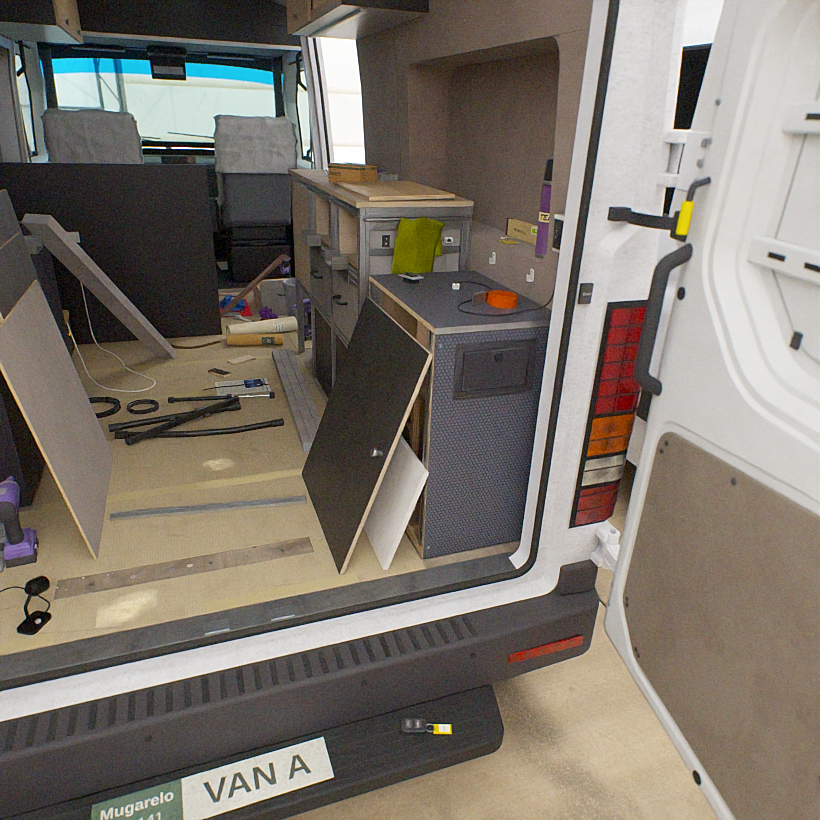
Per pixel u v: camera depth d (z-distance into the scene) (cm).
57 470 164.0
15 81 352.9
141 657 145.7
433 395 158.9
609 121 131.6
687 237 114.3
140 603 161.0
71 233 310.9
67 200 306.5
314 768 147.5
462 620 169.7
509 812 177.7
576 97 144.1
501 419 169.3
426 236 204.3
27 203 301.6
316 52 394.8
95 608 158.8
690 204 107.5
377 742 154.5
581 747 197.1
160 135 988.4
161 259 331.7
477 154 232.4
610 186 138.0
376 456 168.2
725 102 102.5
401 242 199.7
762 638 98.5
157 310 341.6
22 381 157.3
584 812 178.4
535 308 167.0
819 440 87.1
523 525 179.4
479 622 169.3
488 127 222.1
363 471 173.7
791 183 97.2
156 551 180.1
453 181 254.9
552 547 177.5
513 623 169.4
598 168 135.2
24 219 223.8
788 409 93.3
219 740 147.5
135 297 335.1
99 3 353.5
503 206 218.3
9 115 360.9
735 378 103.1
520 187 206.2
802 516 89.6
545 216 171.9
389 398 168.9
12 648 146.2
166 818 136.0
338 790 144.0
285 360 312.5
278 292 389.1
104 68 937.7
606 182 137.3
